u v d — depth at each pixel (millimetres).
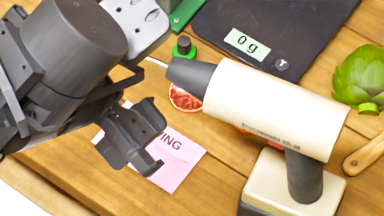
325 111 828
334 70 1156
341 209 1054
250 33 1162
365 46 1144
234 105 844
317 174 920
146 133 652
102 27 548
